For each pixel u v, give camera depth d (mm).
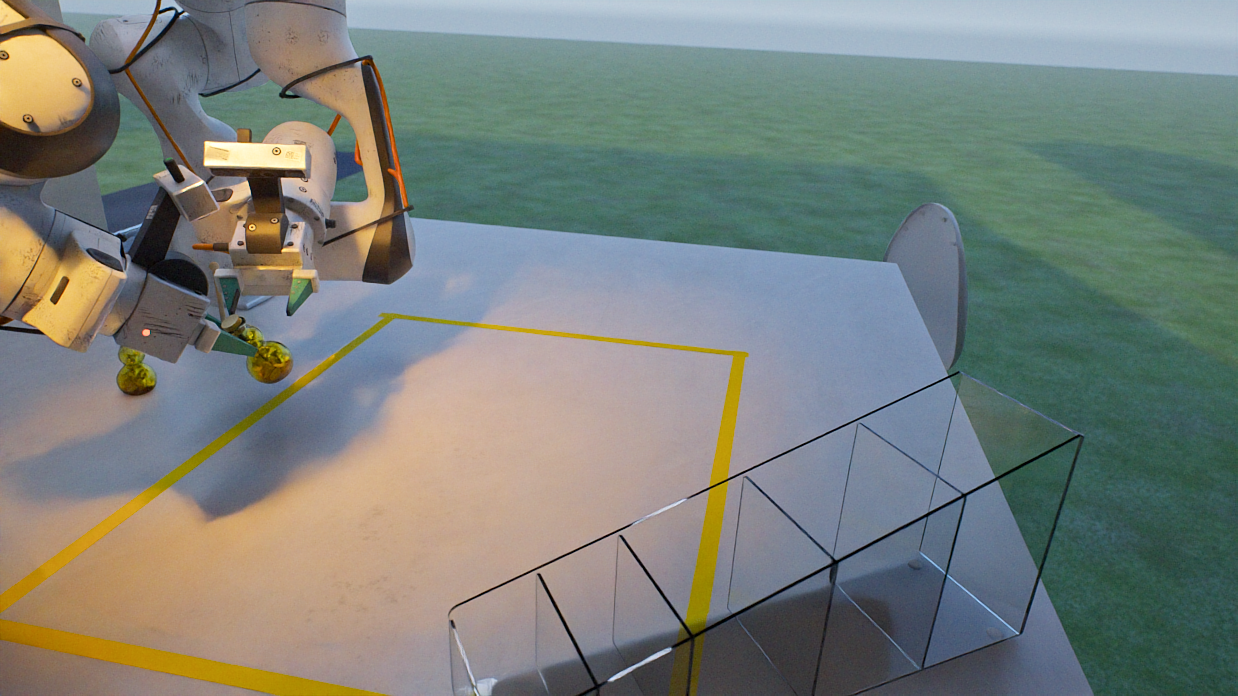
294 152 744
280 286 798
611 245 1590
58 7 1219
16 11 493
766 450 864
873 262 1561
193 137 1180
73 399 901
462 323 1166
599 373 1028
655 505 759
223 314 1053
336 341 1086
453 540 696
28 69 488
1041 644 610
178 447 816
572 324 1183
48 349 1021
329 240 924
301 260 780
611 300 1289
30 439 818
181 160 1193
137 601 609
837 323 1237
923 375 1068
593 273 1416
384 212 941
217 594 620
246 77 1217
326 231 862
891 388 1026
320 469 790
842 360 1103
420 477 785
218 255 1250
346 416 893
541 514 737
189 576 638
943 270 1940
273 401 917
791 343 1153
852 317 1265
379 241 934
